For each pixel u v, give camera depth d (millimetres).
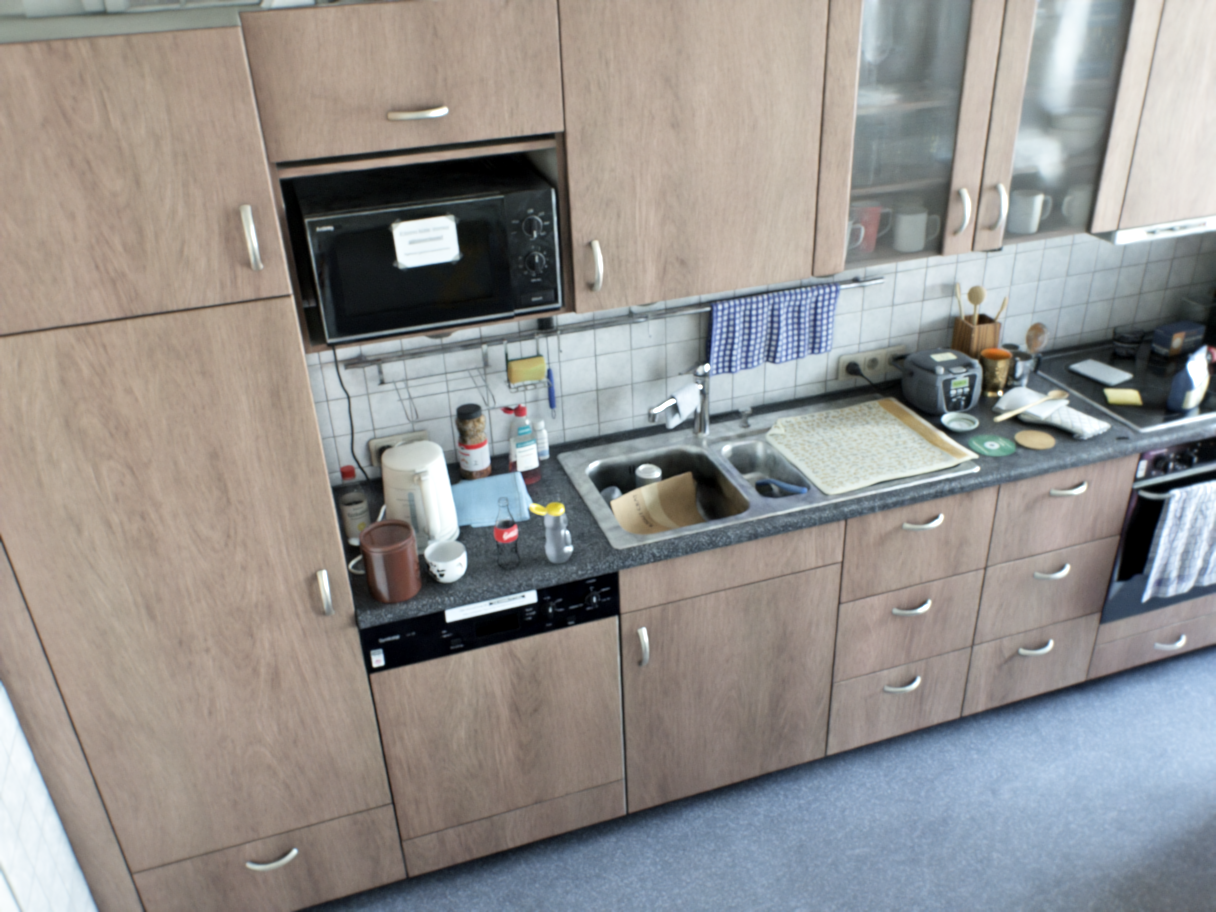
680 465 2886
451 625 2347
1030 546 2850
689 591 2530
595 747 2669
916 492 2602
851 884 2720
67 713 2144
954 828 2865
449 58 2026
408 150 2148
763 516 2522
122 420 1903
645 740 2716
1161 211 2770
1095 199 2690
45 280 1755
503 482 2612
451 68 2035
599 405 2876
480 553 2433
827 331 2937
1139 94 2577
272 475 2046
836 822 2899
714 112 2248
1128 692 3307
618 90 2160
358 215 2069
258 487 2048
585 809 2762
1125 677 3368
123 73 1654
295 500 2086
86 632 2072
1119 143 2625
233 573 2116
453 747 2516
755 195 2369
